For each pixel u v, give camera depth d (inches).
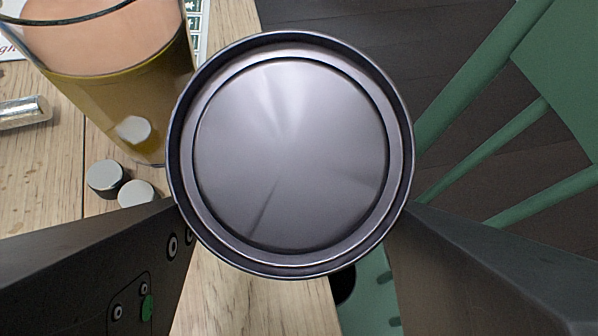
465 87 12.67
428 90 51.64
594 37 8.71
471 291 2.40
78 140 10.92
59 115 11.25
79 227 2.99
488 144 12.57
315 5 57.65
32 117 10.32
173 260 4.08
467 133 48.80
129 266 3.06
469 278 2.44
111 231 2.88
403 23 57.49
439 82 52.51
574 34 9.11
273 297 9.37
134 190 9.60
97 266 2.59
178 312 9.02
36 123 11.06
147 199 9.52
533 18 10.04
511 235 2.96
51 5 7.25
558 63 9.73
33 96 10.31
